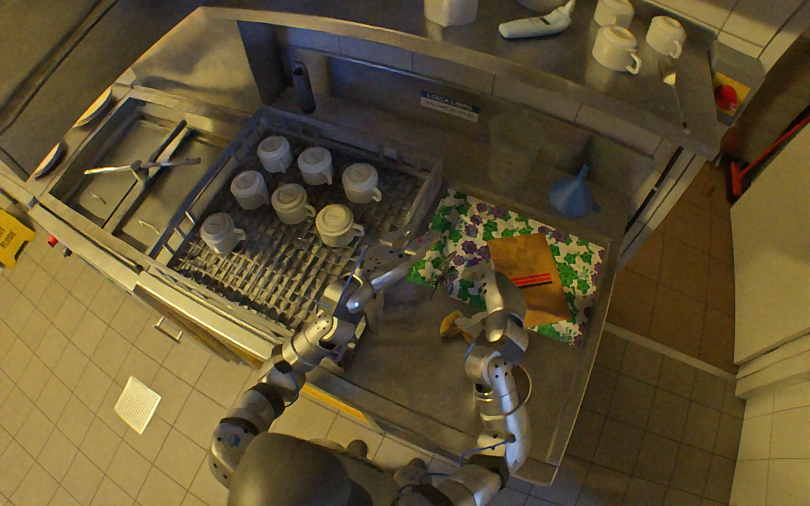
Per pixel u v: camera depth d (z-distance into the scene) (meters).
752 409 1.464
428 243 0.762
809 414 1.145
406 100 1.072
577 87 0.514
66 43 0.516
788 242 1.405
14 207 2.197
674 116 0.489
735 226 1.929
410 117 1.120
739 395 1.536
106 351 1.741
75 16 0.521
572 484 1.460
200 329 1.264
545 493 1.452
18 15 0.450
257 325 0.858
